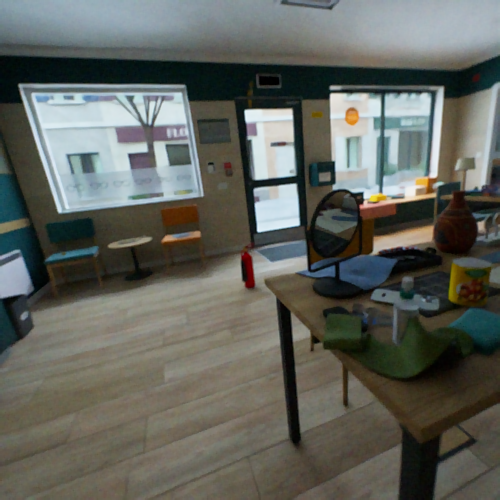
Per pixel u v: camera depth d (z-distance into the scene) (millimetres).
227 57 3516
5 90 2905
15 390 1610
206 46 3237
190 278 3211
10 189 2932
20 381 1686
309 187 4404
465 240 967
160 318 2310
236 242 4203
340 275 854
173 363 1709
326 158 4384
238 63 3613
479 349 494
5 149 2987
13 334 1984
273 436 1164
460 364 468
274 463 1055
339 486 956
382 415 1210
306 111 4086
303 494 943
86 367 1758
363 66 4211
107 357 1840
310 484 972
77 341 2080
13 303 2139
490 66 4446
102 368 1731
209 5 2490
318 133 4235
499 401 416
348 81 4200
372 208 4240
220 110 3675
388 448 1067
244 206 4109
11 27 2515
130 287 3116
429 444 414
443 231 998
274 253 3868
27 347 2068
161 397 1443
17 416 1414
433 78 4717
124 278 3457
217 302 2504
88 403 1453
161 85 3385
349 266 944
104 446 1197
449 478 946
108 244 3599
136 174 3652
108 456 1150
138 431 1254
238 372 1570
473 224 959
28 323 2302
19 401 1518
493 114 4521
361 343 520
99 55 3085
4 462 1171
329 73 4067
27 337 2219
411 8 2876
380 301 711
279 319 971
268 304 2363
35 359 1902
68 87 3151
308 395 1358
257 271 3216
